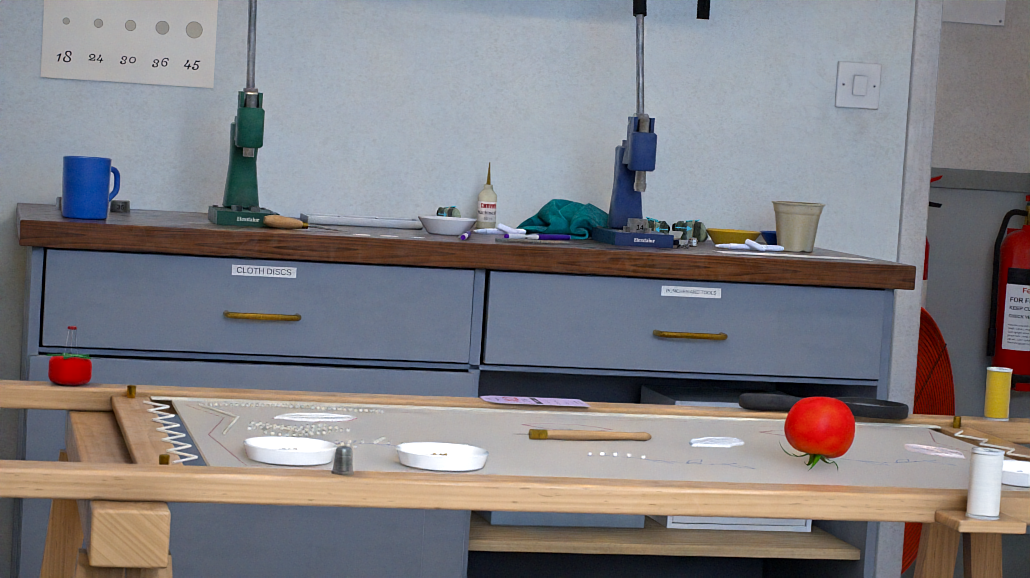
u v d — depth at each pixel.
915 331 4.535
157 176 4.223
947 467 2.244
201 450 2.050
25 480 1.849
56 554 2.407
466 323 3.788
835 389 4.155
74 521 2.408
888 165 4.510
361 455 2.080
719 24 4.418
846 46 4.474
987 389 2.616
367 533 3.776
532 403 2.485
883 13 4.484
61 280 3.649
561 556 4.403
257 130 3.861
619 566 4.428
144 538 1.834
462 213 4.344
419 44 4.303
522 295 3.804
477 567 4.371
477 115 4.336
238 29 4.233
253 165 3.949
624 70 4.387
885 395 3.966
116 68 4.189
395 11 4.289
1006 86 5.956
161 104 4.214
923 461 2.277
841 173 4.491
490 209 4.253
